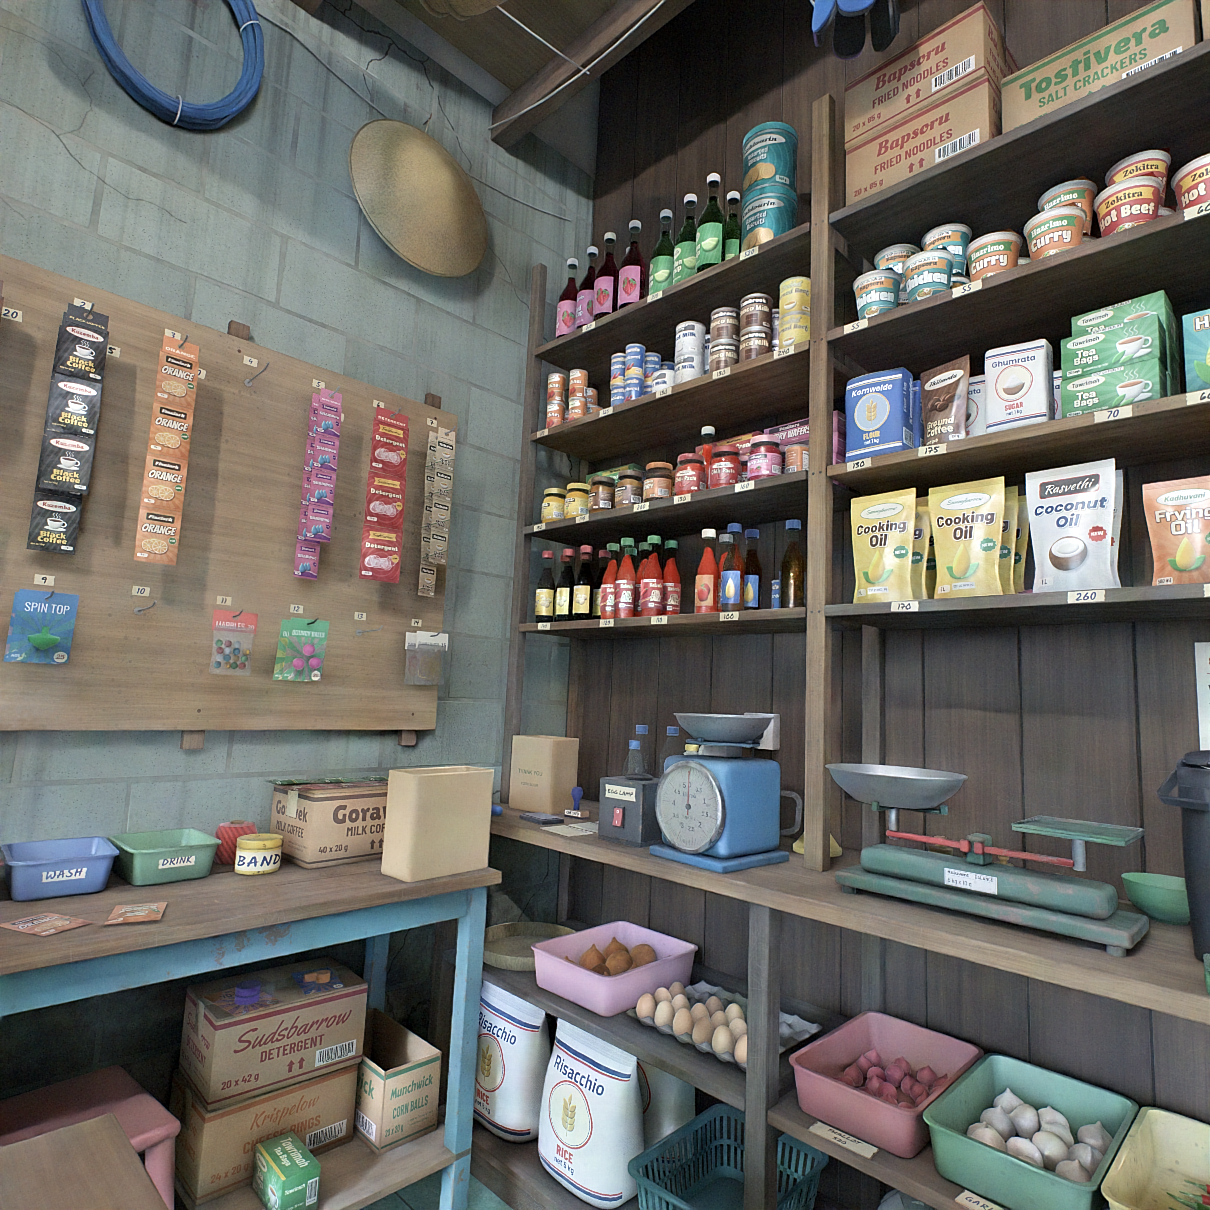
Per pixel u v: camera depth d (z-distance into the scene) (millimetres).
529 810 1920
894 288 1462
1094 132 1255
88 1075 1249
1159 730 1260
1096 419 1139
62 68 1450
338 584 1762
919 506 1440
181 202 1591
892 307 1462
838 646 1694
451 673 2013
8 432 1333
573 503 2026
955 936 1018
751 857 1384
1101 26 1459
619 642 2185
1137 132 1251
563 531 2052
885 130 1480
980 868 1110
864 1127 1116
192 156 1612
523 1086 1680
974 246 1355
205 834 1438
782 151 1691
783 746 1763
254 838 1437
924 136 1419
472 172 2158
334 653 1746
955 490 1345
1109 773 1303
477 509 2107
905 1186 1035
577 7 1880
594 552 2305
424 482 1947
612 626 1824
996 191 1407
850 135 1539
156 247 1551
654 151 2334
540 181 2350
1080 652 1356
